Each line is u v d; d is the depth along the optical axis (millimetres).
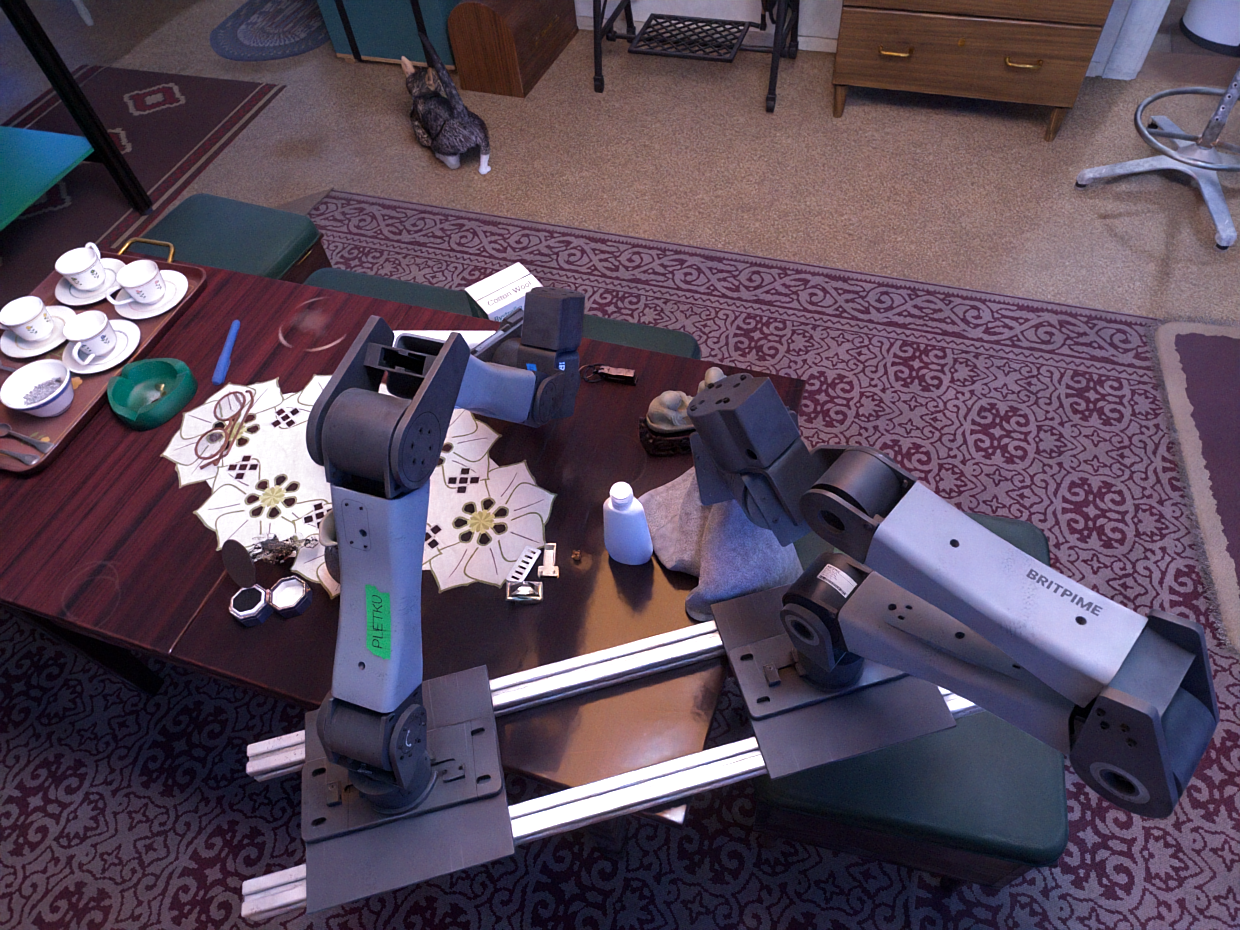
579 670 860
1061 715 565
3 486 1098
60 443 1114
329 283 1584
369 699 669
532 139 2602
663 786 779
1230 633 1468
